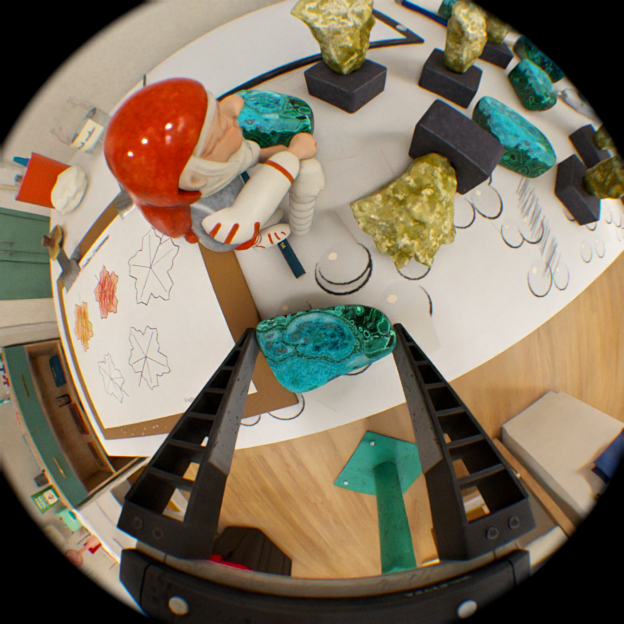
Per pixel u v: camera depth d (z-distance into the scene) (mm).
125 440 201
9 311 412
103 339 185
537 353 726
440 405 86
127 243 170
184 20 111
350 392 149
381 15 106
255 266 154
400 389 143
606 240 91
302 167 84
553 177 104
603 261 95
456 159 91
